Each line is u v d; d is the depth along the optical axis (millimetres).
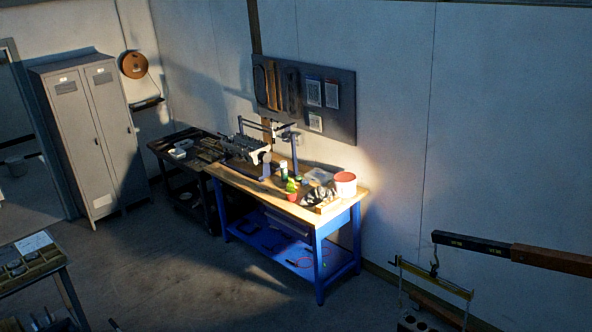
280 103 3940
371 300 3644
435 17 2595
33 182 6093
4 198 5512
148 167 5662
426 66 2760
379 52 2980
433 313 3310
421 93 2860
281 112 3978
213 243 4518
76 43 4629
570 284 2597
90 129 4537
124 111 4745
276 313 3590
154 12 5038
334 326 3424
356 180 3456
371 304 3604
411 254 3476
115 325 2423
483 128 2636
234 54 4206
